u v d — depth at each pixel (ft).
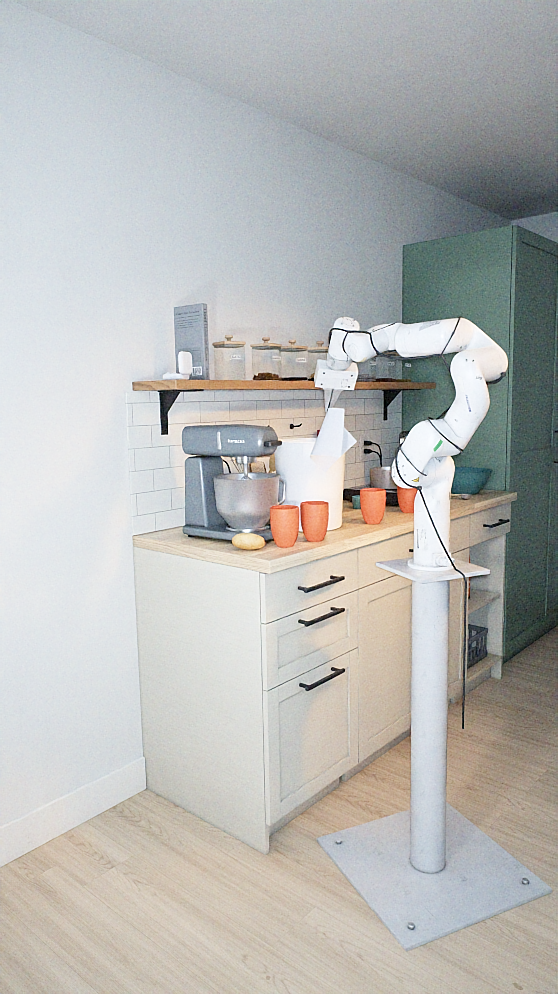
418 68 7.605
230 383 7.587
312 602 6.960
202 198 8.024
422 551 6.071
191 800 7.498
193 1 6.249
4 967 5.519
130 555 7.648
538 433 11.384
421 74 7.748
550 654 11.942
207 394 8.279
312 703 7.139
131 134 7.230
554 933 5.760
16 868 6.694
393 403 11.405
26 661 6.797
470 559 11.024
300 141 9.224
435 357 11.142
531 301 10.741
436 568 6.001
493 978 5.327
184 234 7.865
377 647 8.008
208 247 8.152
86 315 6.997
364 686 7.815
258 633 6.514
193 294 8.035
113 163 7.095
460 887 6.263
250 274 8.713
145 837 7.133
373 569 7.765
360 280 10.495
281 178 9.003
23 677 6.786
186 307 7.503
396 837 6.991
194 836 7.134
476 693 10.434
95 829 7.283
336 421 7.029
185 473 7.476
